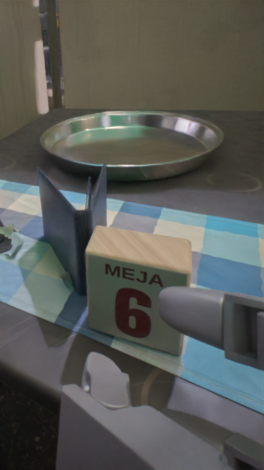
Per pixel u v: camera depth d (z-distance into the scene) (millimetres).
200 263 302
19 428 839
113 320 237
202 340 139
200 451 74
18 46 1621
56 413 219
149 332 226
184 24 1194
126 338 238
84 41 1409
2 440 819
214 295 141
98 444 80
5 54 1685
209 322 137
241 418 187
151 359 225
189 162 453
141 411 88
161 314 158
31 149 656
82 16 1372
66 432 90
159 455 71
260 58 1124
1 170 577
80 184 485
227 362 216
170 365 220
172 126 632
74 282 290
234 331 131
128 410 88
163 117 647
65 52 1489
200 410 194
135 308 223
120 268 215
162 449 73
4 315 279
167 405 198
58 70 1562
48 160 590
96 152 584
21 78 1684
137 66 1337
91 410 86
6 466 769
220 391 201
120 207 409
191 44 1207
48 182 311
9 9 1571
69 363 232
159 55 1276
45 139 612
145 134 635
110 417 83
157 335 223
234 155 503
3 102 1808
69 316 268
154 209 395
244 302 130
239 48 1146
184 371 215
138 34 1289
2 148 687
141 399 204
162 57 1273
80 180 497
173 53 1247
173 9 1195
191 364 218
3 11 1594
